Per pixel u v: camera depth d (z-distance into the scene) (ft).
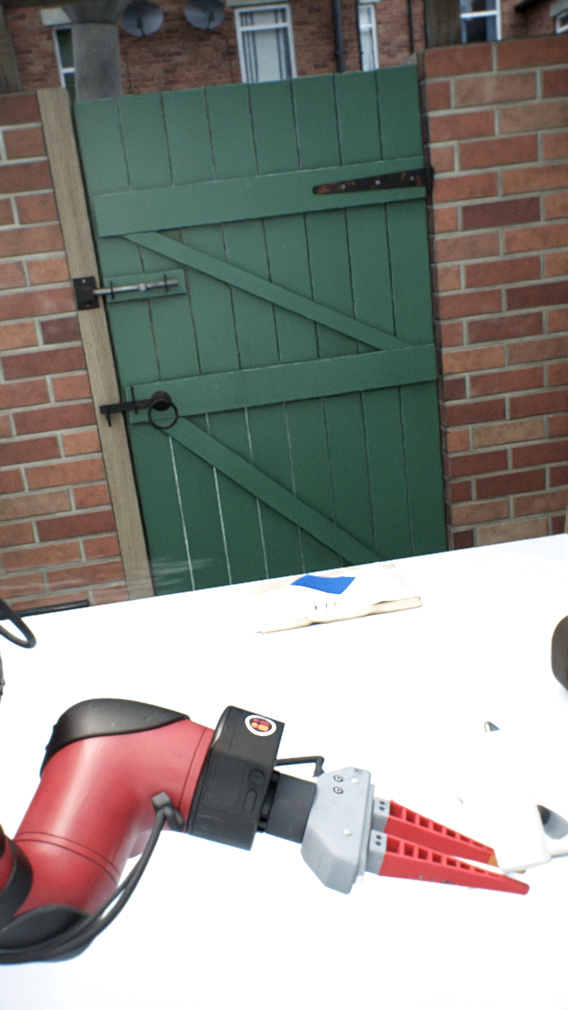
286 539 8.449
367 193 7.547
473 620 5.004
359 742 4.017
